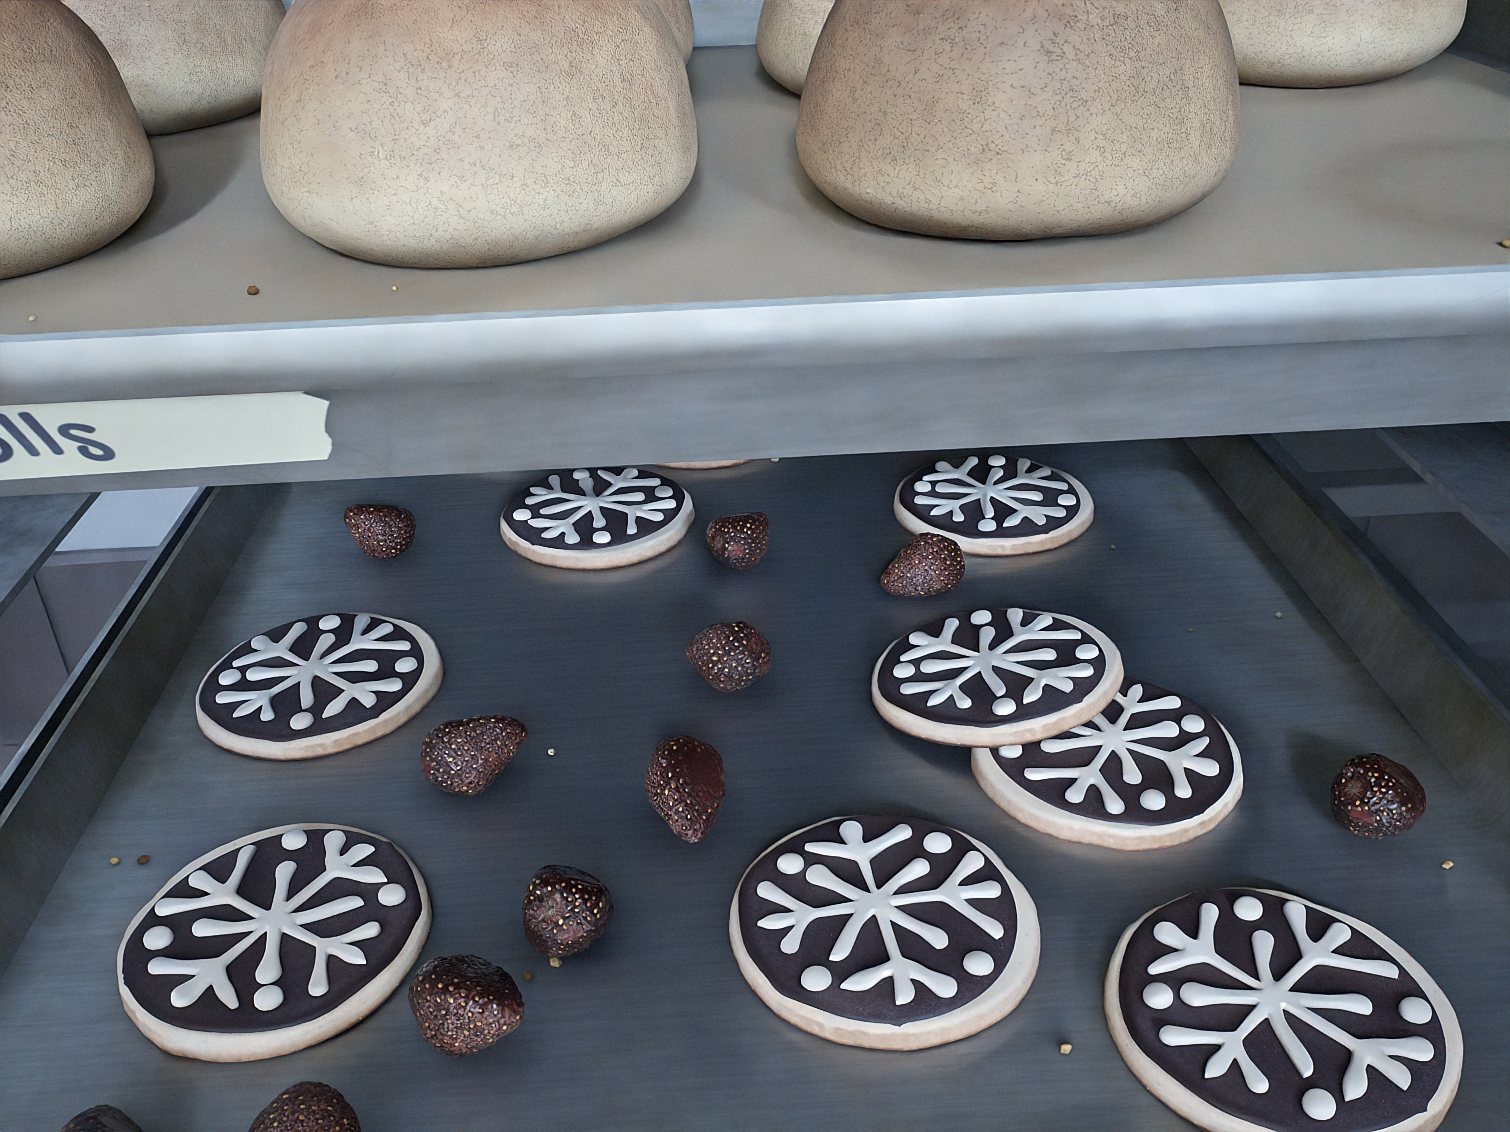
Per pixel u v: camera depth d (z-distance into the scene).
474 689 0.481
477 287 0.225
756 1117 0.322
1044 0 0.204
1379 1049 0.320
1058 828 0.402
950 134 0.211
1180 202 0.224
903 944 0.357
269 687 0.471
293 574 0.557
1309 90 0.343
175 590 0.517
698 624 0.513
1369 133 0.299
